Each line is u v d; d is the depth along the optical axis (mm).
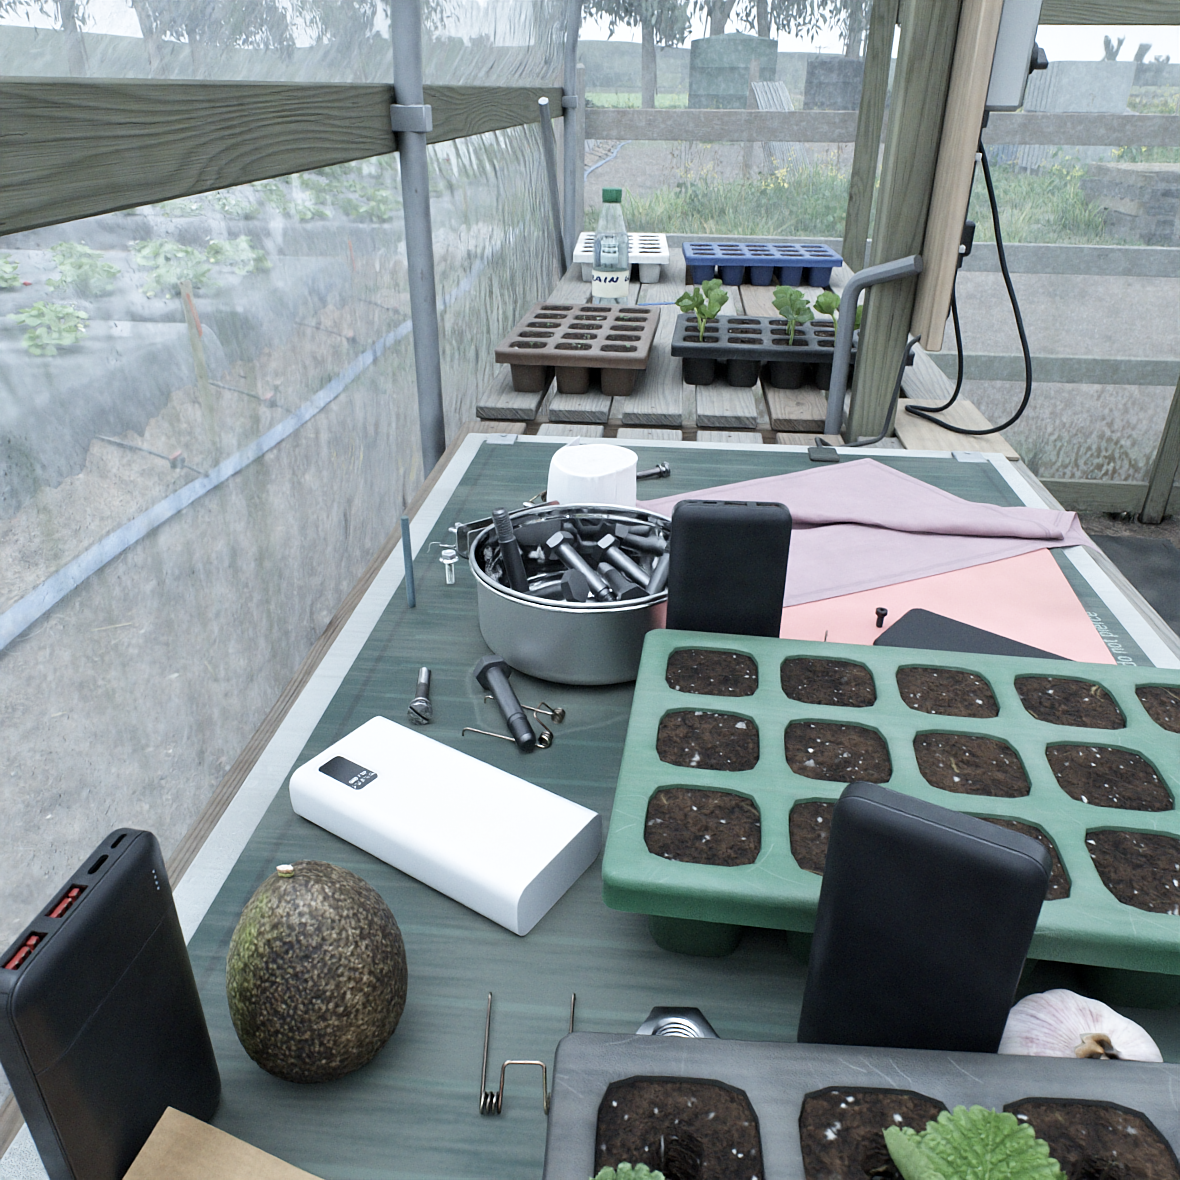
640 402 1280
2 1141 379
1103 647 662
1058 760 458
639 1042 318
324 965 341
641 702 494
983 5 899
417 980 414
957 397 1315
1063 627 686
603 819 506
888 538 806
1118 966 368
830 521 817
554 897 451
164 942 312
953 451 1025
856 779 446
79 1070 273
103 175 545
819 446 1027
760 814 423
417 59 1042
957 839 304
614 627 582
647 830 414
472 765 498
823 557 770
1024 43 926
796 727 482
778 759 453
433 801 473
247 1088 368
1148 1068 311
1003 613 704
